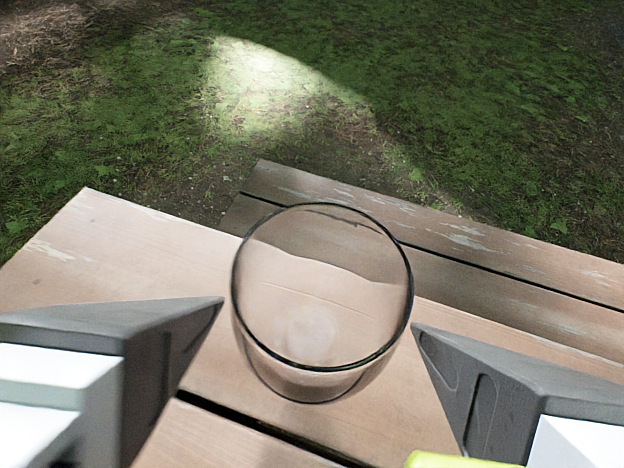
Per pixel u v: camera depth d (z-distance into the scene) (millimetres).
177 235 263
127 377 50
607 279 638
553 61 2042
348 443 191
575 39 2256
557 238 1214
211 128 1415
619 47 2239
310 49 1888
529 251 662
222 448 184
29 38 1707
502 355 69
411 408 204
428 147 1463
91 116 1398
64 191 1156
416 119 1574
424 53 1970
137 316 60
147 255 251
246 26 1988
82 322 51
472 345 76
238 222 645
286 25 2037
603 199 1354
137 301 76
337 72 1765
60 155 1251
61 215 265
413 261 625
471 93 1755
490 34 2204
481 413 63
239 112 1495
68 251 247
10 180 1164
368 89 1696
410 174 1350
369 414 200
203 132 1395
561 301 601
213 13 2049
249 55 1796
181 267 247
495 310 580
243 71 1697
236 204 671
